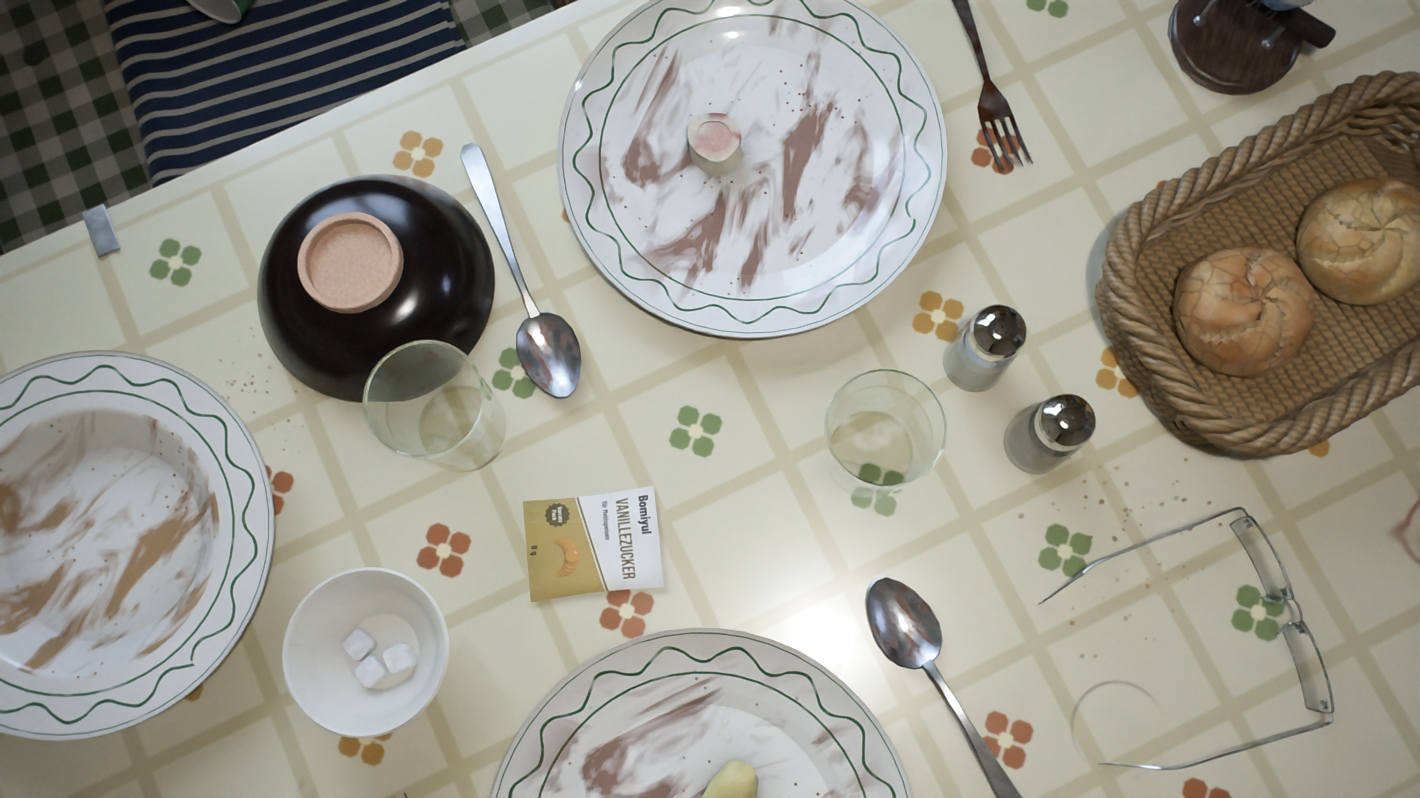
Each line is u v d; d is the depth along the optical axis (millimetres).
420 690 705
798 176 785
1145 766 696
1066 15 813
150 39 1133
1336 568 734
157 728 729
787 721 712
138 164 1120
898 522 745
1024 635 729
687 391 765
